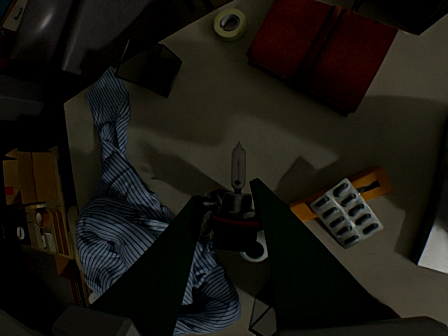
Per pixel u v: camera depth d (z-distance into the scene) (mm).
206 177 312
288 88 231
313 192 201
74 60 658
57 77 2018
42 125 2160
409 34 116
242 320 234
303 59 195
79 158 533
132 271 67
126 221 282
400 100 129
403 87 126
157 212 333
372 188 148
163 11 852
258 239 210
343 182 160
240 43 278
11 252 2376
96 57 712
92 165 497
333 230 170
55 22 1045
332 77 171
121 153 414
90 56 693
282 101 237
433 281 86
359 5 148
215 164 303
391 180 134
